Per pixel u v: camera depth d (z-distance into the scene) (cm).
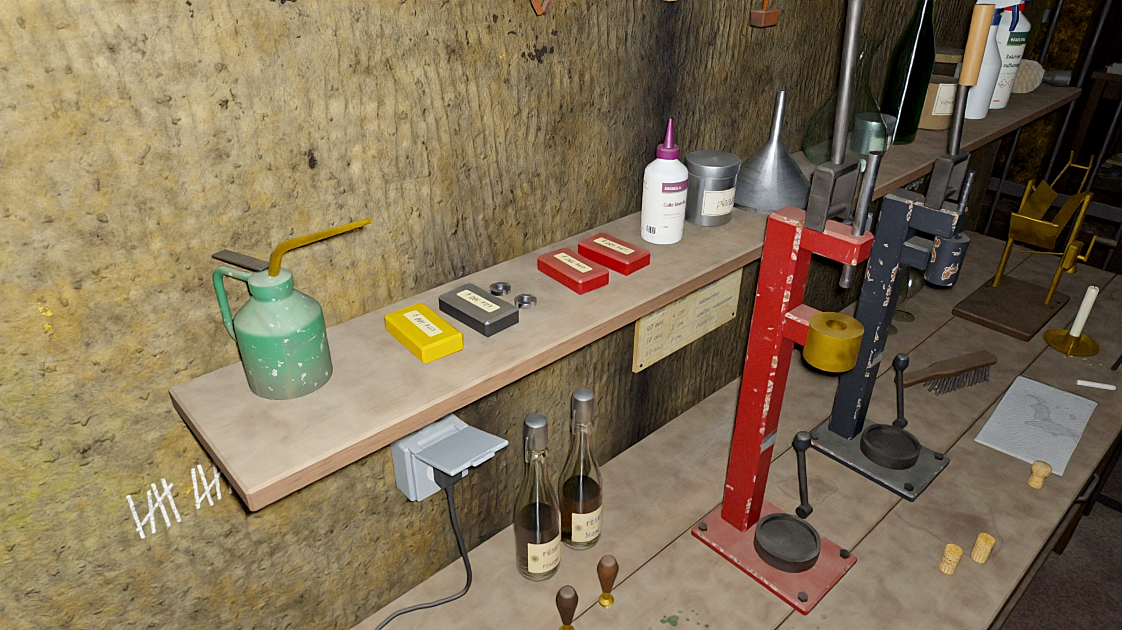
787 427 144.0
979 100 158.0
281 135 72.6
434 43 80.1
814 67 135.0
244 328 67.7
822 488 129.4
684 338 138.0
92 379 69.1
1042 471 127.5
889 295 122.0
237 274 70.2
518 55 88.2
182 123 66.1
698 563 114.8
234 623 91.6
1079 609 213.6
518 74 89.3
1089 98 429.0
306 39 70.7
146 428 74.5
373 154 80.2
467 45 83.0
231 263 74.0
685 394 148.7
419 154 84.2
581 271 90.5
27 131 58.6
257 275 68.0
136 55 61.7
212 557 85.6
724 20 111.6
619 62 99.8
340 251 82.0
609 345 123.7
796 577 110.6
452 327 78.8
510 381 77.5
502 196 94.9
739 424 109.9
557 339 80.9
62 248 63.4
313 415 69.0
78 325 66.6
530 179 97.0
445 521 111.9
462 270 95.1
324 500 94.0
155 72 63.2
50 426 68.1
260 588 92.3
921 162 134.5
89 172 62.7
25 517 69.6
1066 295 187.2
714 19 109.9
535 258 98.7
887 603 108.5
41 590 73.3
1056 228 165.4
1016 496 127.9
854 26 79.2
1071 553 231.7
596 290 90.9
